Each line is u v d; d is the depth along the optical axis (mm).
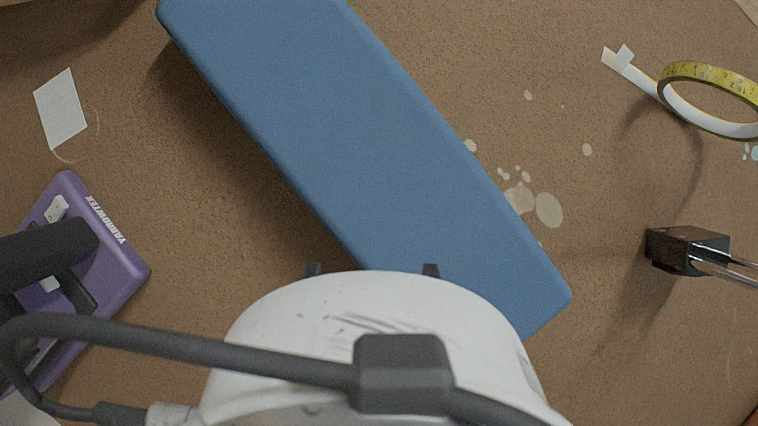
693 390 330
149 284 312
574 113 301
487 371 78
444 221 258
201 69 248
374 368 50
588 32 295
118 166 302
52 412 85
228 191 305
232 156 302
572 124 302
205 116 299
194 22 243
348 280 101
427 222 258
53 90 293
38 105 294
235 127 300
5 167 300
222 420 56
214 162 302
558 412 328
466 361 79
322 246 310
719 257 256
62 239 240
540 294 264
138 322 315
